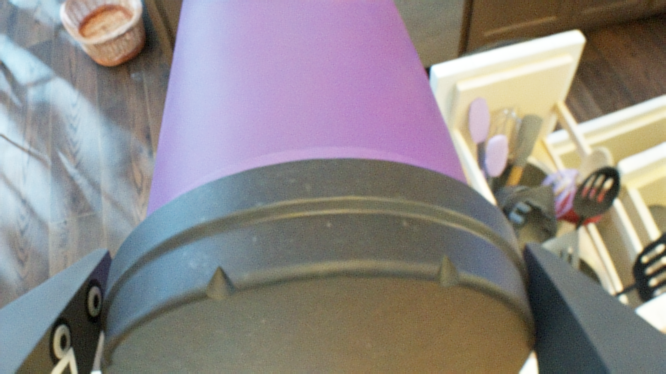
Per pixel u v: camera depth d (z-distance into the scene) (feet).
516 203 2.075
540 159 2.479
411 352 0.256
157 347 0.268
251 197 0.248
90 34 7.305
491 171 2.156
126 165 5.934
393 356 0.259
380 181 0.239
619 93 4.763
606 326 0.202
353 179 0.240
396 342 0.249
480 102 2.191
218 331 0.252
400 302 0.225
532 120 2.283
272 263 0.224
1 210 6.031
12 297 5.354
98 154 6.123
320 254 0.220
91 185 5.902
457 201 0.240
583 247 2.158
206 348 0.264
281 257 0.224
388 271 0.212
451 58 5.099
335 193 0.236
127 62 6.860
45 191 6.020
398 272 0.212
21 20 8.050
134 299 0.265
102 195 5.793
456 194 0.243
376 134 0.289
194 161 0.323
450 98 2.257
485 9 4.613
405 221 0.229
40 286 0.321
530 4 4.627
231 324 0.246
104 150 6.134
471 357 0.259
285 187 0.245
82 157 6.159
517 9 4.672
